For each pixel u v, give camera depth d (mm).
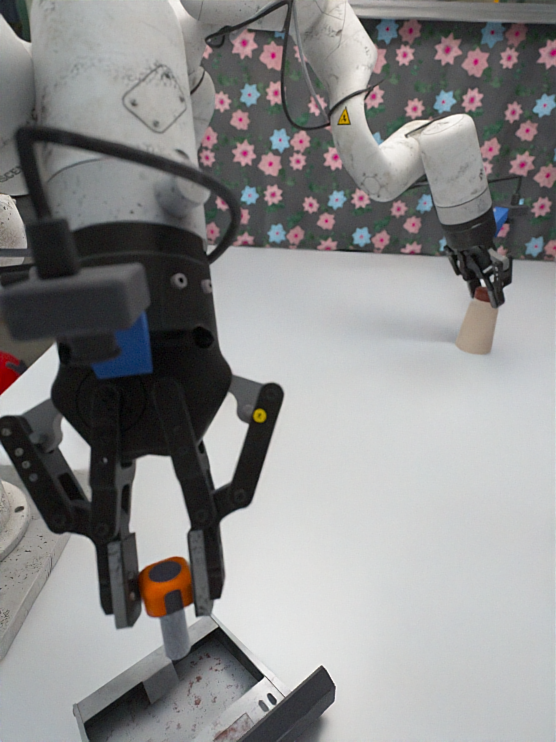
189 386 216
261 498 509
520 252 1339
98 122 201
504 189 1256
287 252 1323
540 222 1289
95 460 206
